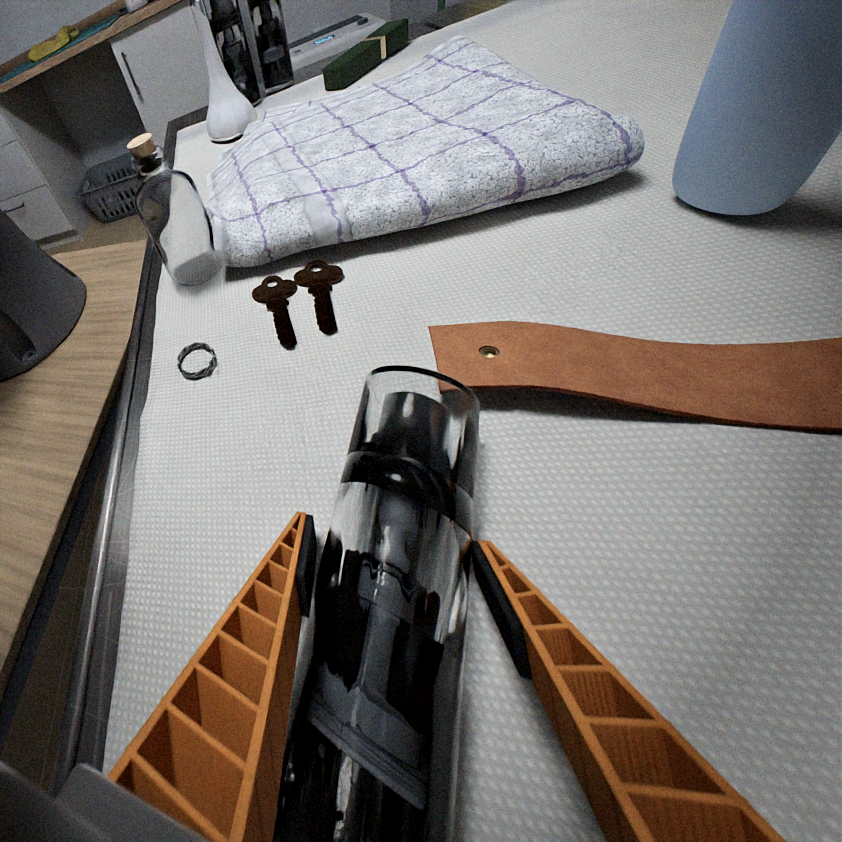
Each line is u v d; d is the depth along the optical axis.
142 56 1.536
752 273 0.136
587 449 0.121
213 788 0.062
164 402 0.200
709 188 0.149
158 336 0.237
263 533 0.139
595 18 0.288
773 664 0.084
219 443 0.170
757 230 0.145
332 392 0.166
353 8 1.786
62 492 0.383
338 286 0.207
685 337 0.131
